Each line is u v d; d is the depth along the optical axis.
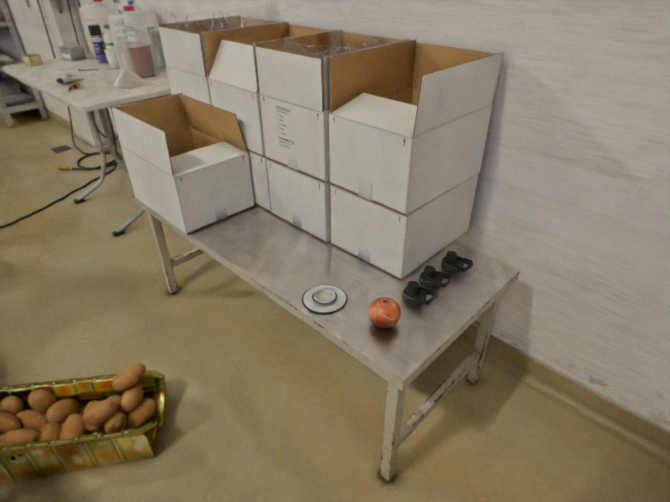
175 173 1.449
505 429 1.482
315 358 1.741
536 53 1.194
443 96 1.103
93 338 1.835
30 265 2.261
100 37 2.510
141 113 1.662
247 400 1.581
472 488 1.321
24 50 3.891
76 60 2.655
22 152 3.518
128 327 1.888
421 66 1.421
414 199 1.206
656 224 1.161
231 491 1.316
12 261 2.290
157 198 1.601
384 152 1.168
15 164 3.322
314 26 1.692
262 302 2.018
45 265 2.260
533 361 1.610
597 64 1.107
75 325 1.899
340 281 1.329
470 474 1.356
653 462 1.385
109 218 2.652
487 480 1.340
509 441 1.446
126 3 2.617
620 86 1.093
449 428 1.486
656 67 1.029
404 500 1.293
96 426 1.409
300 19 1.727
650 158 1.110
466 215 1.501
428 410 1.354
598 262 1.307
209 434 1.471
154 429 1.447
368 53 1.269
